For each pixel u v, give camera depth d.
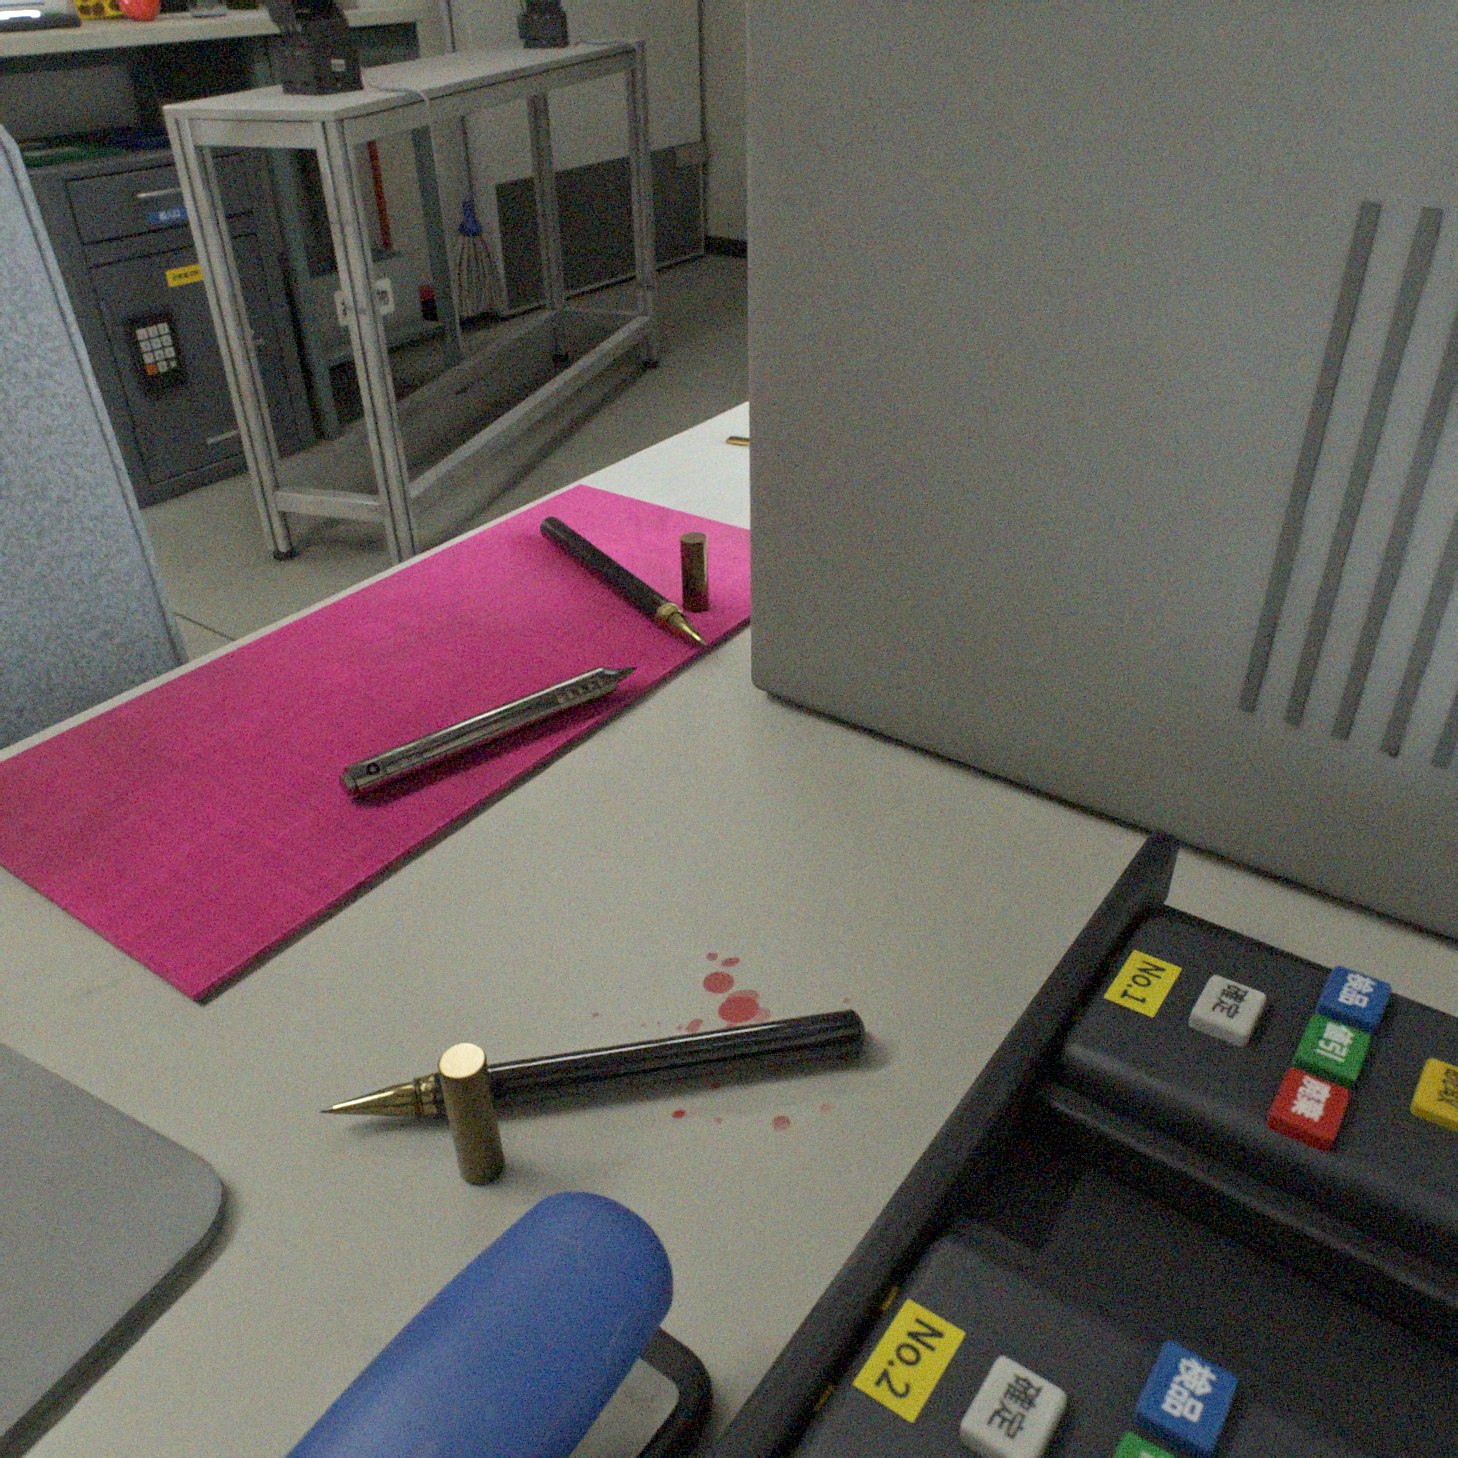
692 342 3.477
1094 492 0.363
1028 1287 0.234
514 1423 0.196
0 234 0.749
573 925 0.380
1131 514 0.359
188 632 2.077
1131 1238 0.268
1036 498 0.375
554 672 0.503
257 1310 0.275
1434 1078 0.266
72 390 0.801
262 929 0.376
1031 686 0.406
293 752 0.457
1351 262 0.296
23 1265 0.280
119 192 2.299
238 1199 0.300
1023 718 0.414
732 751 0.459
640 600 0.535
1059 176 0.328
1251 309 0.315
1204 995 0.290
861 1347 0.229
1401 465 0.310
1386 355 0.300
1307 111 0.288
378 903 0.391
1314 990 0.296
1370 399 0.308
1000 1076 0.276
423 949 0.372
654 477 0.690
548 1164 0.306
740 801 0.432
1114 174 0.320
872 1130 0.313
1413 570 0.320
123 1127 0.312
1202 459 0.339
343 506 2.199
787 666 0.468
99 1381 0.262
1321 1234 0.253
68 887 0.394
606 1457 0.238
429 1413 0.197
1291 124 0.291
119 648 0.871
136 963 0.370
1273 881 0.391
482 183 3.502
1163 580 0.362
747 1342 0.267
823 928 0.377
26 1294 0.274
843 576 0.433
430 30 3.282
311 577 2.246
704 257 4.376
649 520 0.630
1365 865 0.364
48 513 0.808
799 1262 0.283
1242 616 0.353
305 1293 0.279
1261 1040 0.283
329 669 0.508
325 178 1.880
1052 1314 0.229
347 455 2.437
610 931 0.377
